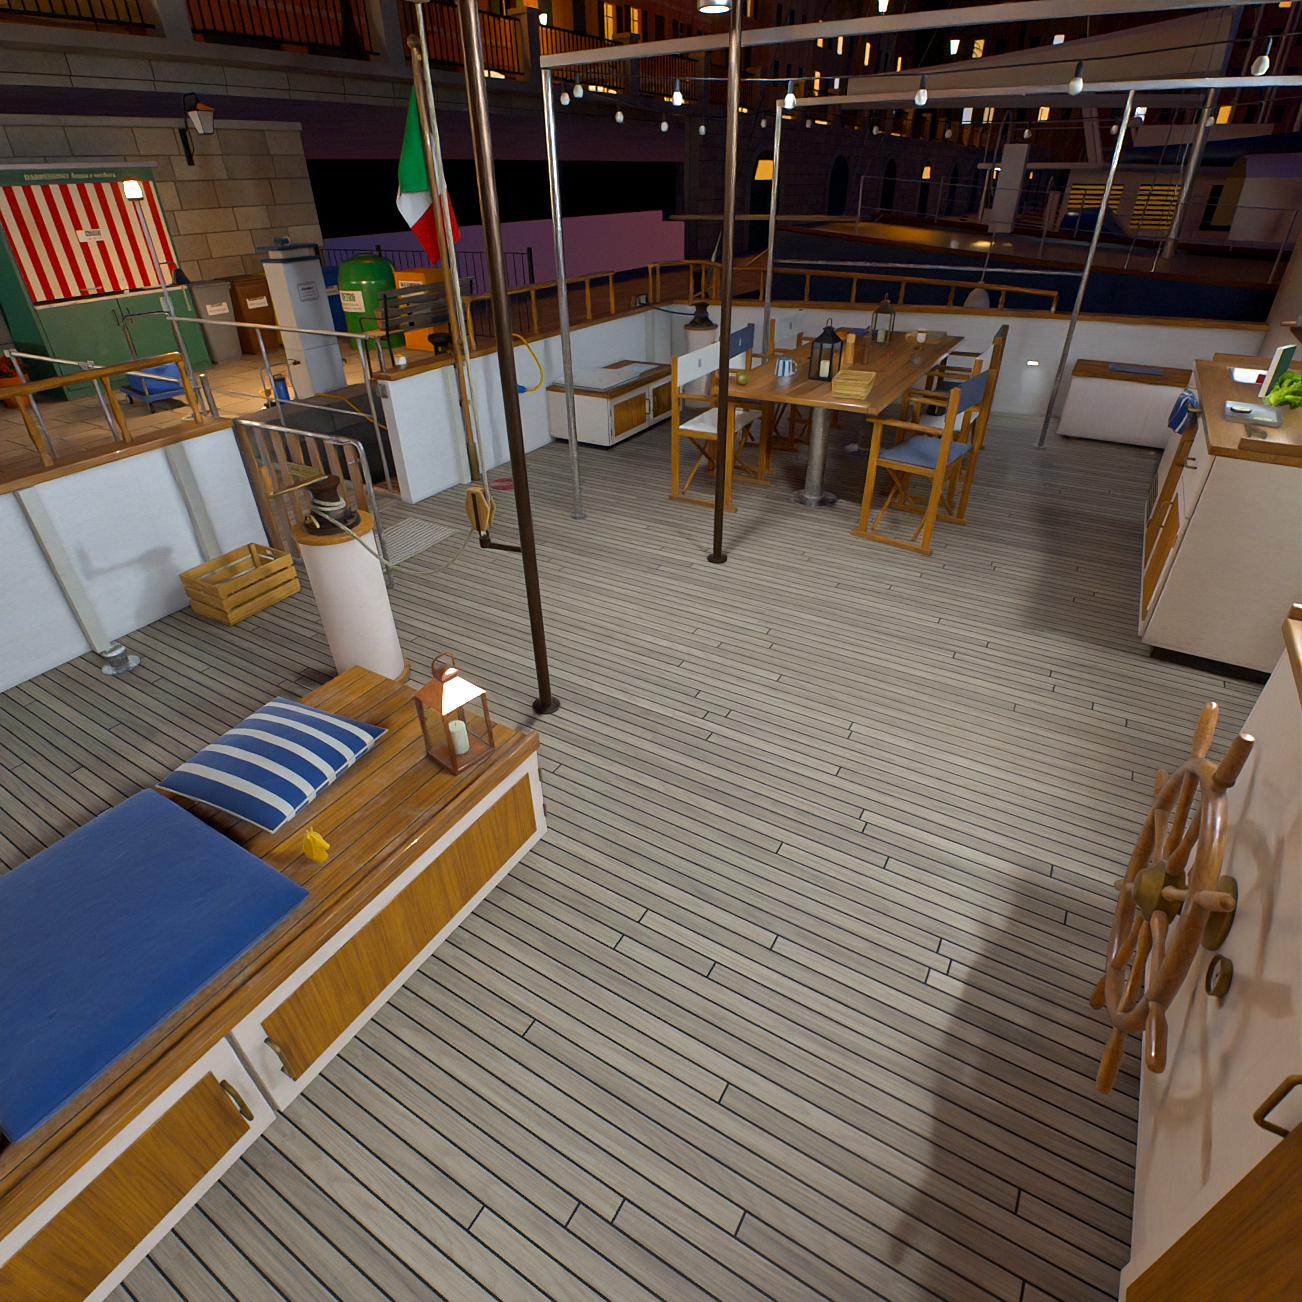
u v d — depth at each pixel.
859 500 4.531
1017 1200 1.418
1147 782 2.399
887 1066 1.649
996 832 2.233
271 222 9.192
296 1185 1.465
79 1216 1.169
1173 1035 1.432
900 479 4.086
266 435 5.999
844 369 4.301
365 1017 1.687
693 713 2.763
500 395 5.036
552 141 3.347
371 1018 1.769
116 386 7.606
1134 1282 1.162
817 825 2.275
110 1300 1.301
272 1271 1.342
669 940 1.941
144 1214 1.282
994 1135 1.520
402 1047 1.707
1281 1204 0.837
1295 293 4.644
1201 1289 0.948
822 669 2.992
